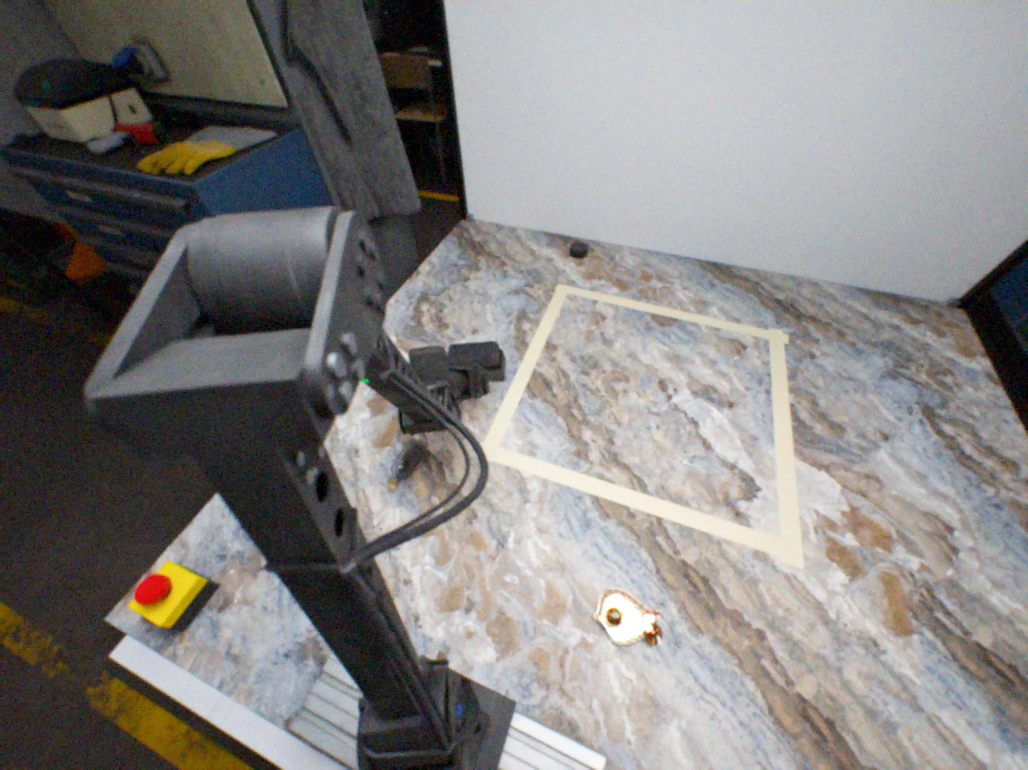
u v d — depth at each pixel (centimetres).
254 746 49.2
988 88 69.6
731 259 108.7
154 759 105.4
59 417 179.0
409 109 300.7
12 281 242.9
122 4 111.2
